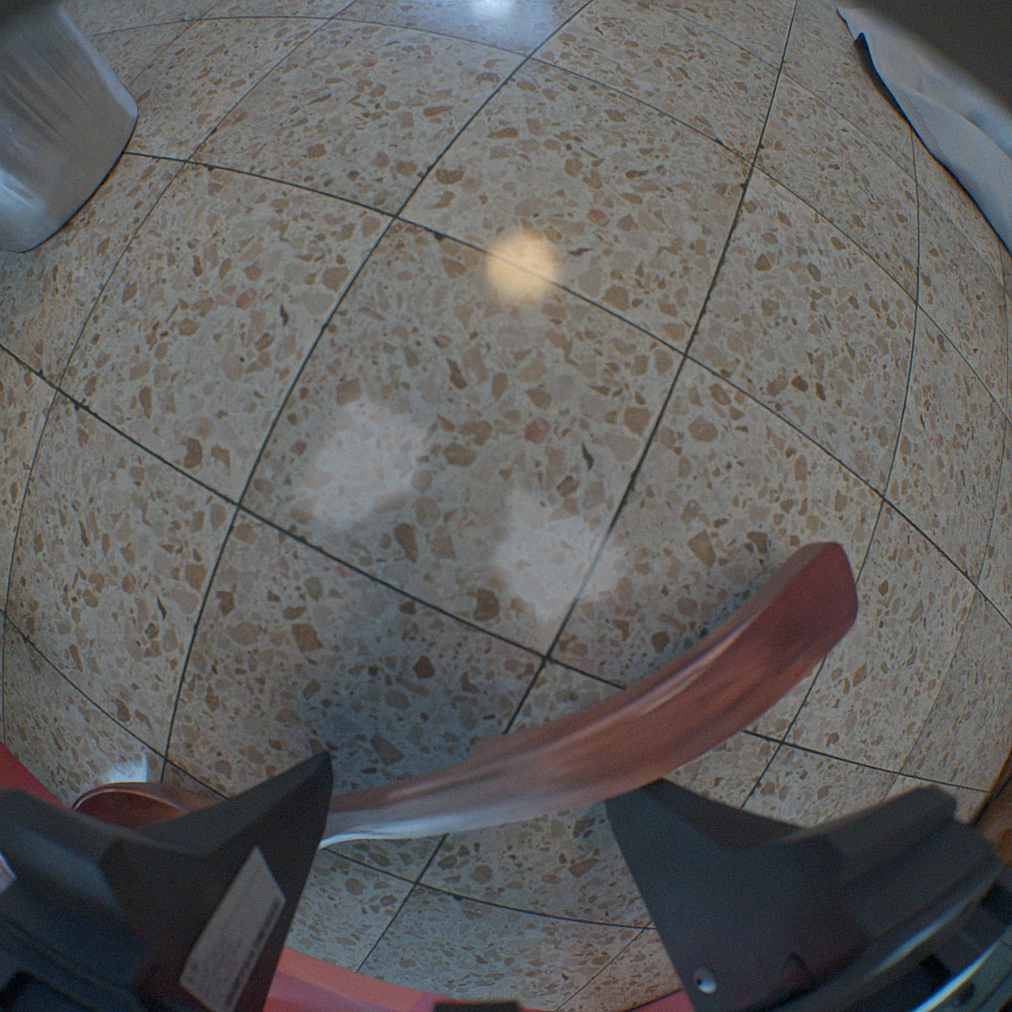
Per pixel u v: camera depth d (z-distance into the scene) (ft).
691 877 0.209
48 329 0.331
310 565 0.365
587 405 0.384
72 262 0.332
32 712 0.329
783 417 0.401
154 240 0.344
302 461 0.364
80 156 0.269
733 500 0.396
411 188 0.369
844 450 0.409
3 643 0.325
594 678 0.386
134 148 0.335
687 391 0.392
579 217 0.382
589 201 0.383
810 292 0.405
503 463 0.378
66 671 0.337
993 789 0.467
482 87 0.373
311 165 0.359
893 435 0.416
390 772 0.371
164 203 0.344
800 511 0.403
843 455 0.408
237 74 0.345
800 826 0.191
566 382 0.382
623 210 0.386
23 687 0.328
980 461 0.437
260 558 0.361
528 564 0.380
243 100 0.348
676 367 0.391
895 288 0.420
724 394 0.395
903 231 0.425
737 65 0.402
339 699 0.367
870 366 0.413
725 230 0.396
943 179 0.444
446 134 0.371
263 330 0.359
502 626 0.379
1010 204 0.386
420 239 0.370
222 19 0.335
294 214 0.359
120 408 0.345
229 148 0.349
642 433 0.388
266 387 0.360
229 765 0.357
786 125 0.407
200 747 0.354
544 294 0.380
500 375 0.377
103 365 0.342
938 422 0.426
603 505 0.385
